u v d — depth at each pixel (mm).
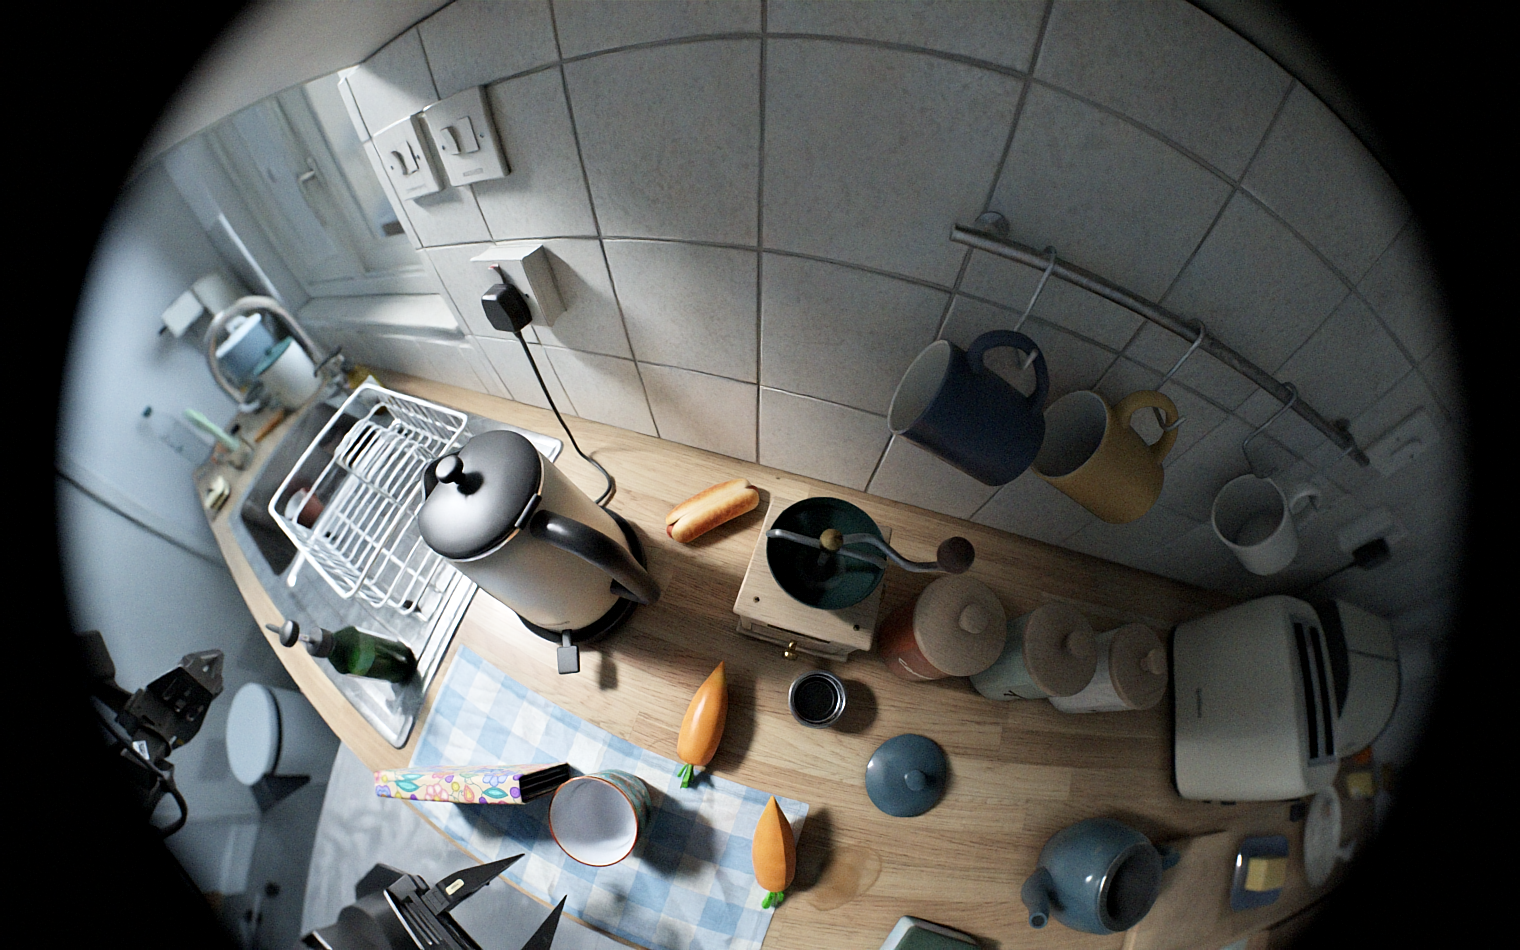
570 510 297
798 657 391
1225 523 240
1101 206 152
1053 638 282
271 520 519
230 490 454
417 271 479
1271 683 187
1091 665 266
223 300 421
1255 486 208
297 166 274
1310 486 149
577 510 310
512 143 213
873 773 312
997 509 439
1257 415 187
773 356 355
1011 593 428
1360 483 143
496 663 365
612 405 508
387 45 119
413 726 305
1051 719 338
